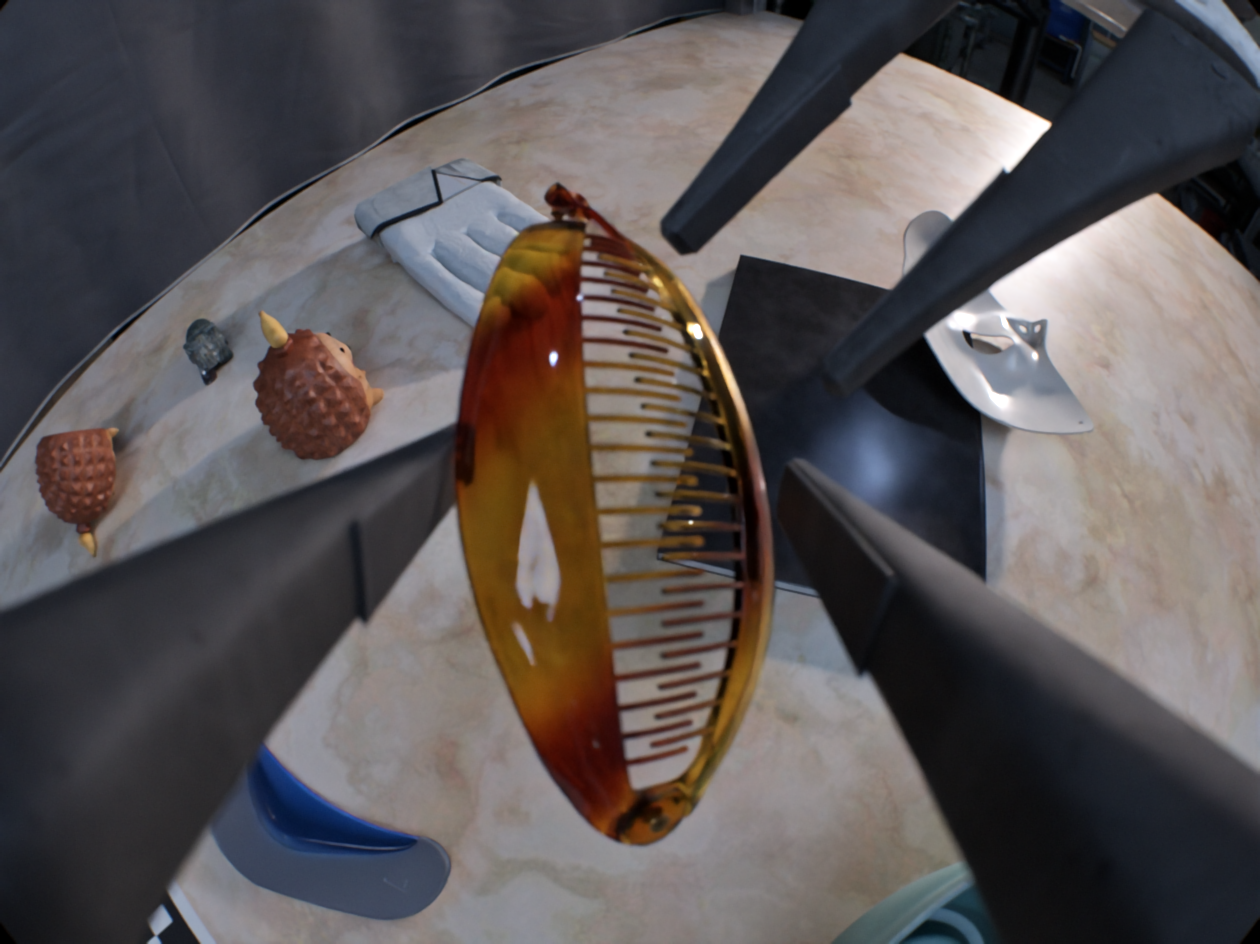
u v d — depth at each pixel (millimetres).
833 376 93
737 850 212
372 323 381
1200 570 257
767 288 372
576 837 217
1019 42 1897
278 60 388
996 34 3894
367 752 235
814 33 97
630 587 278
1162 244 463
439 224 390
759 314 358
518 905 199
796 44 99
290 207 484
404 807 222
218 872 192
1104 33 2976
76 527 280
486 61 582
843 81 99
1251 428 318
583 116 538
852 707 243
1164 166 64
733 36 703
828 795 222
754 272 380
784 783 226
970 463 298
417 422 333
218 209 435
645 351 356
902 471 296
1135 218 487
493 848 214
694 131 513
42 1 145
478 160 496
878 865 201
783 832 214
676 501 291
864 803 218
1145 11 59
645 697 250
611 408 334
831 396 323
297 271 422
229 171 427
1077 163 72
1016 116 611
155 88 302
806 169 475
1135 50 62
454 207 399
